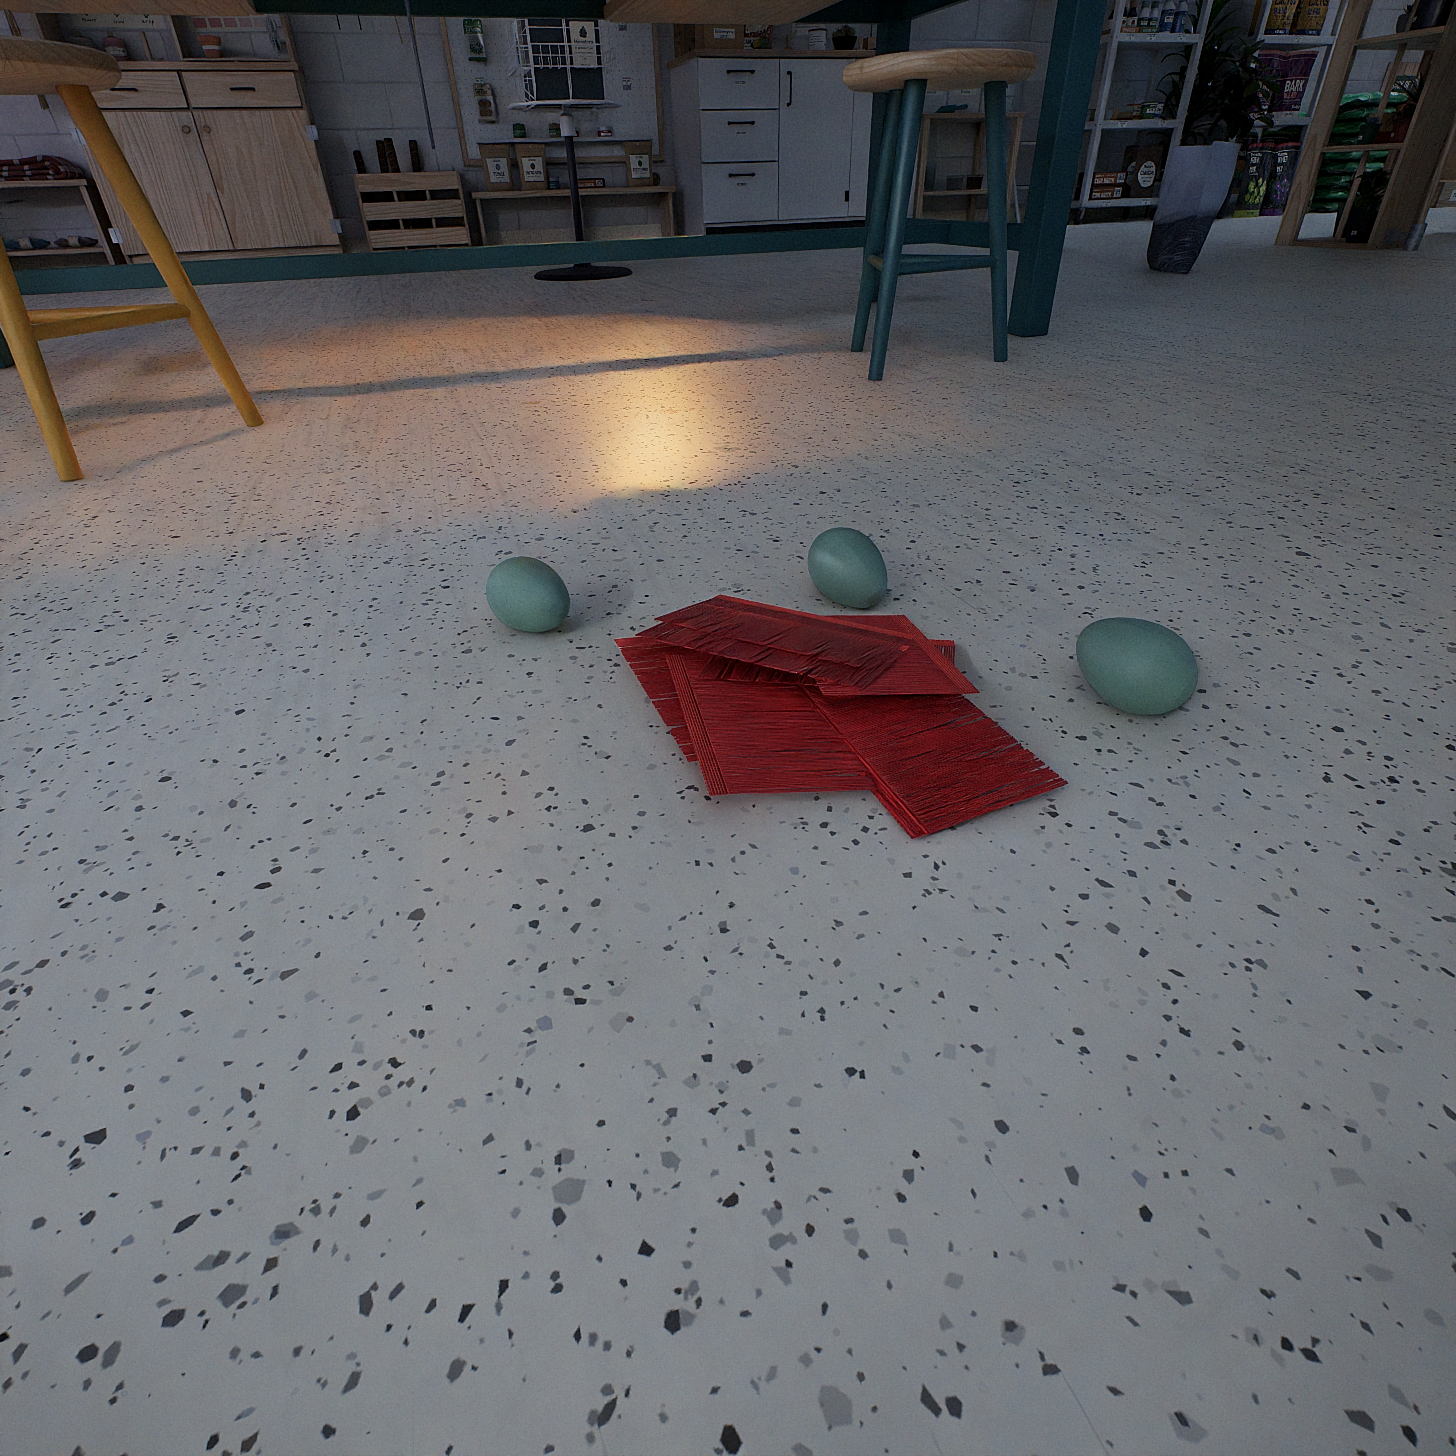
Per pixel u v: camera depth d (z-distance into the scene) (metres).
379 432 1.241
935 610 0.678
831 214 4.933
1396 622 0.637
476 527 0.877
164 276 1.155
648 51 4.672
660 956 0.382
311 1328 0.260
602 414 1.298
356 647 0.652
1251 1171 0.292
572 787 0.491
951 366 1.543
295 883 0.429
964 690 0.514
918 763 0.490
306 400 1.453
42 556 0.842
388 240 4.515
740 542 0.818
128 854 0.452
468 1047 0.344
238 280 1.607
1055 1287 0.264
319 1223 0.287
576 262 1.774
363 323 2.309
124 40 4.019
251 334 2.186
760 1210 0.286
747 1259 0.273
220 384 1.603
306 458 1.129
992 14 5.142
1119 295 2.345
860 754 0.504
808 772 0.481
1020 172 5.704
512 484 1.002
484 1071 0.334
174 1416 0.242
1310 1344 0.249
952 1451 0.231
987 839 0.442
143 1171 0.304
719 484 0.978
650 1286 0.267
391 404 1.405
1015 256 3.549
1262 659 0.595
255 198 4.229
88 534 0.894
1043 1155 0.299
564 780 0.497
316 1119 0.319
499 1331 0.258
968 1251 0.273
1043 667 0.594
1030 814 0.459
